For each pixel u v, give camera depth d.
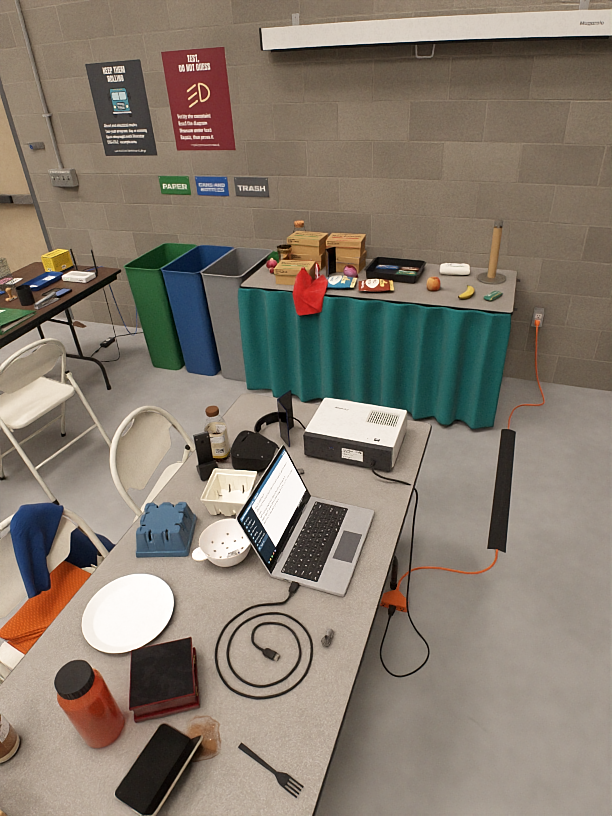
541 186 2.821
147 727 1.086
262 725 1.081
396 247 3.288
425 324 2.780
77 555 1.807
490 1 2.456
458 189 2.977
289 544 1.461
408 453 1.774
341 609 1.299
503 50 2.546
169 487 1.695
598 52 2.419
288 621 1.279
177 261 3.493
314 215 3.359
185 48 3.059
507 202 2.925
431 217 3.115
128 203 3.786
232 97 3.126
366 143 3.012
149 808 0.946
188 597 1.349
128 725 1.091
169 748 1.045
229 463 1.779
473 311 2.679
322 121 3.028
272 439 1.875
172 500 1.646
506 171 2.841
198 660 1.206
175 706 1.097
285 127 3.118
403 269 3.130
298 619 1.282
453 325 2.718
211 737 1.065
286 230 3.481
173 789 0.988
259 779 0.997
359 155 3.062
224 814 0.951
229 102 3.148
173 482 1.714
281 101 3.044
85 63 3.316
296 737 1.058
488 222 3.018
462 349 2.799
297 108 3.035
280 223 3.469
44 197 4.016
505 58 2.562
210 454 1.701
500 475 2.722
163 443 2.088
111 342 4.205
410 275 3.054
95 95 3.414
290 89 2.991
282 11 2.783
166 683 1.099
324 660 1.192
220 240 3.694
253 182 3.373
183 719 1.097
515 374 3.475
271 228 3.511
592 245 2.890
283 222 3.458
